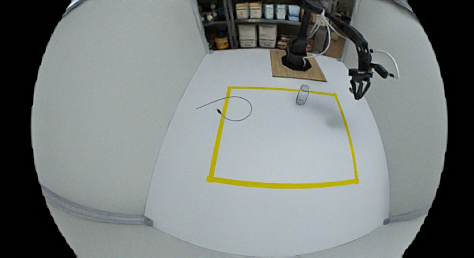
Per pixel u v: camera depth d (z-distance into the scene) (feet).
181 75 2.216
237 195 1.349
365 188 1.069
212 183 1.449
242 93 2.164
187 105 2.169
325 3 2.856
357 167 1.260
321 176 1.322
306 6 1.227
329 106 1.847
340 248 0.681
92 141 0.663
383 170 1.089
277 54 2.727
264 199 1.292
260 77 2.349
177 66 2.042
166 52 1.668
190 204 1.320
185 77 2.364
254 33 3.937
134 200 1.121
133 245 0.492
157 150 1.710
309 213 1.117
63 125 0.306
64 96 0.289
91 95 0.622
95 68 0.597
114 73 0.862
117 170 0.957
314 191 1.244
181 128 1.922
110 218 0.618
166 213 1.251
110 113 0.895
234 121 1.882
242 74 2.450
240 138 1.730
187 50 2.258
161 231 1.098
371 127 1.516
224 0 2.807
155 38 1.341
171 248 0.768
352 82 1.065
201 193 1.390
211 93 2.252
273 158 1.536
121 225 0.693
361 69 0.923
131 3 0.656
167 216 1.229
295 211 1.163
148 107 1.497
